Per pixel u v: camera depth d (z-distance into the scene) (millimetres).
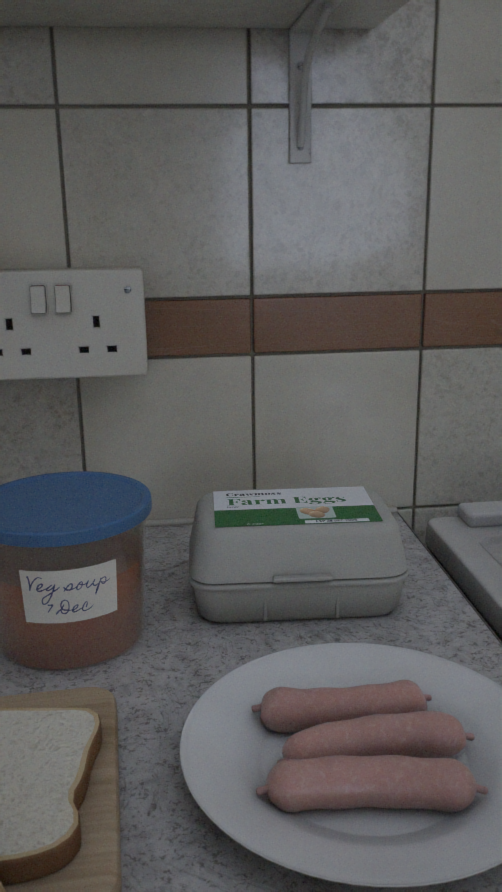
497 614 594
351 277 710
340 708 438
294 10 584
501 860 343
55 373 666
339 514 582
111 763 411
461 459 771
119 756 441
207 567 558
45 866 341
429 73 671
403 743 413
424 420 756
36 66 636
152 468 739
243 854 374
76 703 460
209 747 421
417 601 604
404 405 750
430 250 712
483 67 674
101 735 424
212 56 648
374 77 667
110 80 645
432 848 356
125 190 669
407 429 757
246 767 414
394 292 724
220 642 552
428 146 687
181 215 680
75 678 513
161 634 564
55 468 729
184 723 468
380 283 715
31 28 628
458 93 678
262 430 741
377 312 722
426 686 475
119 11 579
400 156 686
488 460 775
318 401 739
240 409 733
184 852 375
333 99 668
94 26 628
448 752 416
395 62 665
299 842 359
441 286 722
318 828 376
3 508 528
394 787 381
